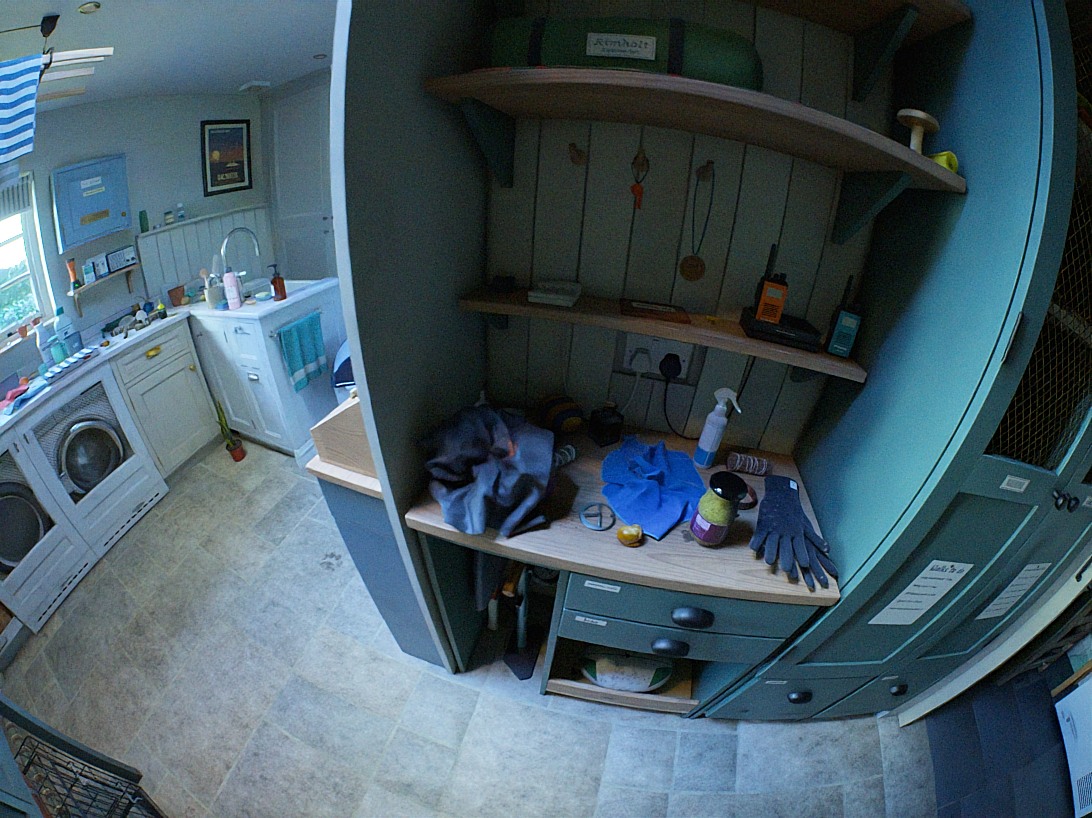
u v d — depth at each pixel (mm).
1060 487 267
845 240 550
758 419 832
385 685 1037
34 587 597
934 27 180
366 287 456
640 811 725
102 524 1085
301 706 897
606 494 723
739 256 665
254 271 2440
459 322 762
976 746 513
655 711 1022
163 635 915
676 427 899
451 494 627
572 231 725
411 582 781
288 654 1047
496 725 972
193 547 1321
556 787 803
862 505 530
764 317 629
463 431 632
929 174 289
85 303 1147
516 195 709
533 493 616
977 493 340
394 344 552
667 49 380
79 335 1017
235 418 1911
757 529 613
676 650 651
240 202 2123
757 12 386
